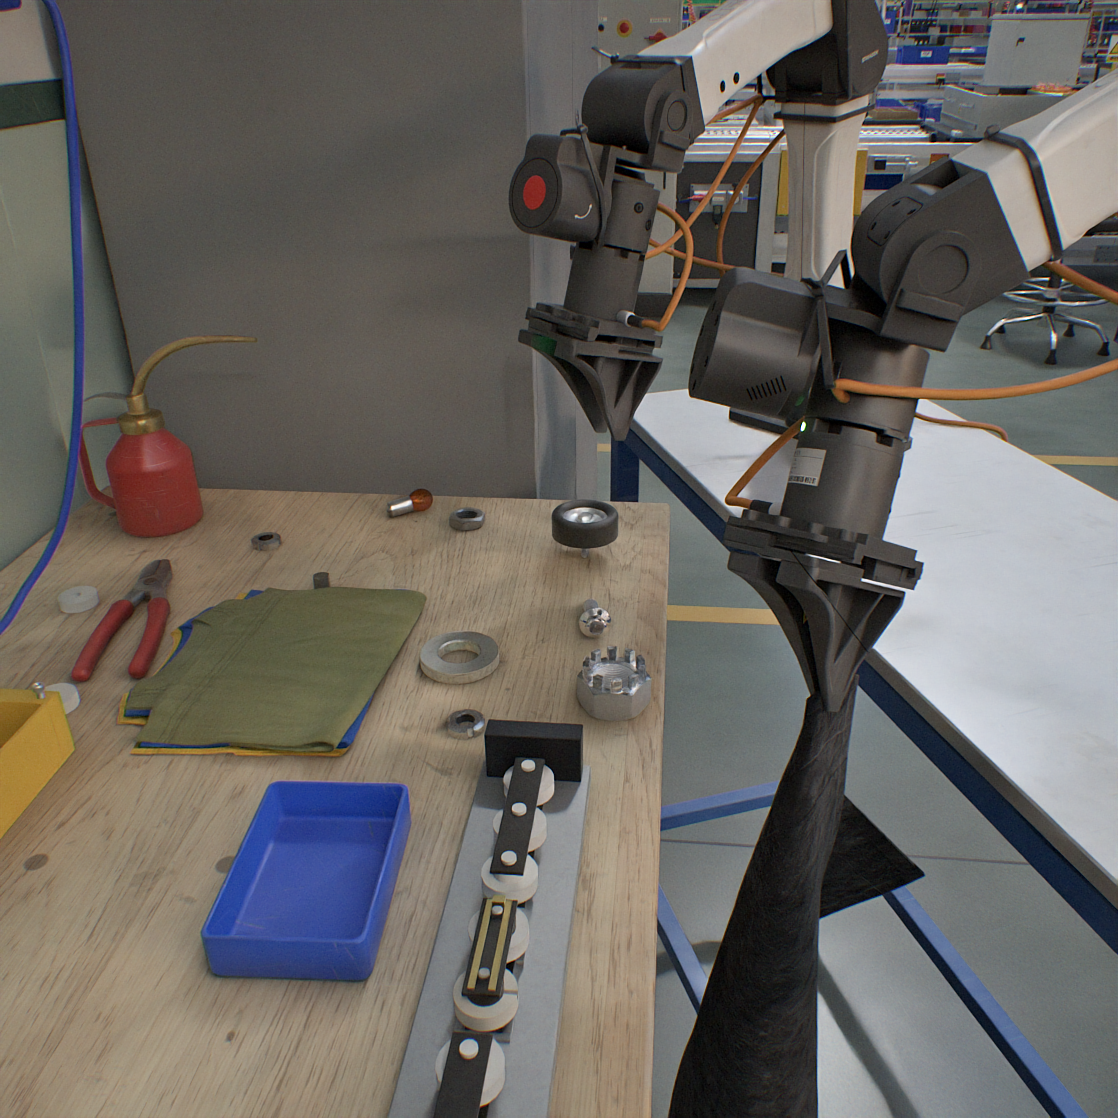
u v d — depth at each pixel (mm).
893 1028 1459
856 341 533
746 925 649
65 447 1046
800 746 598
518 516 1005
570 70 1328
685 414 1184
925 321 500
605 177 749
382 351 1091
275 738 678
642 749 683
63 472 1044
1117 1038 1440
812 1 838
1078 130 472
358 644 779
